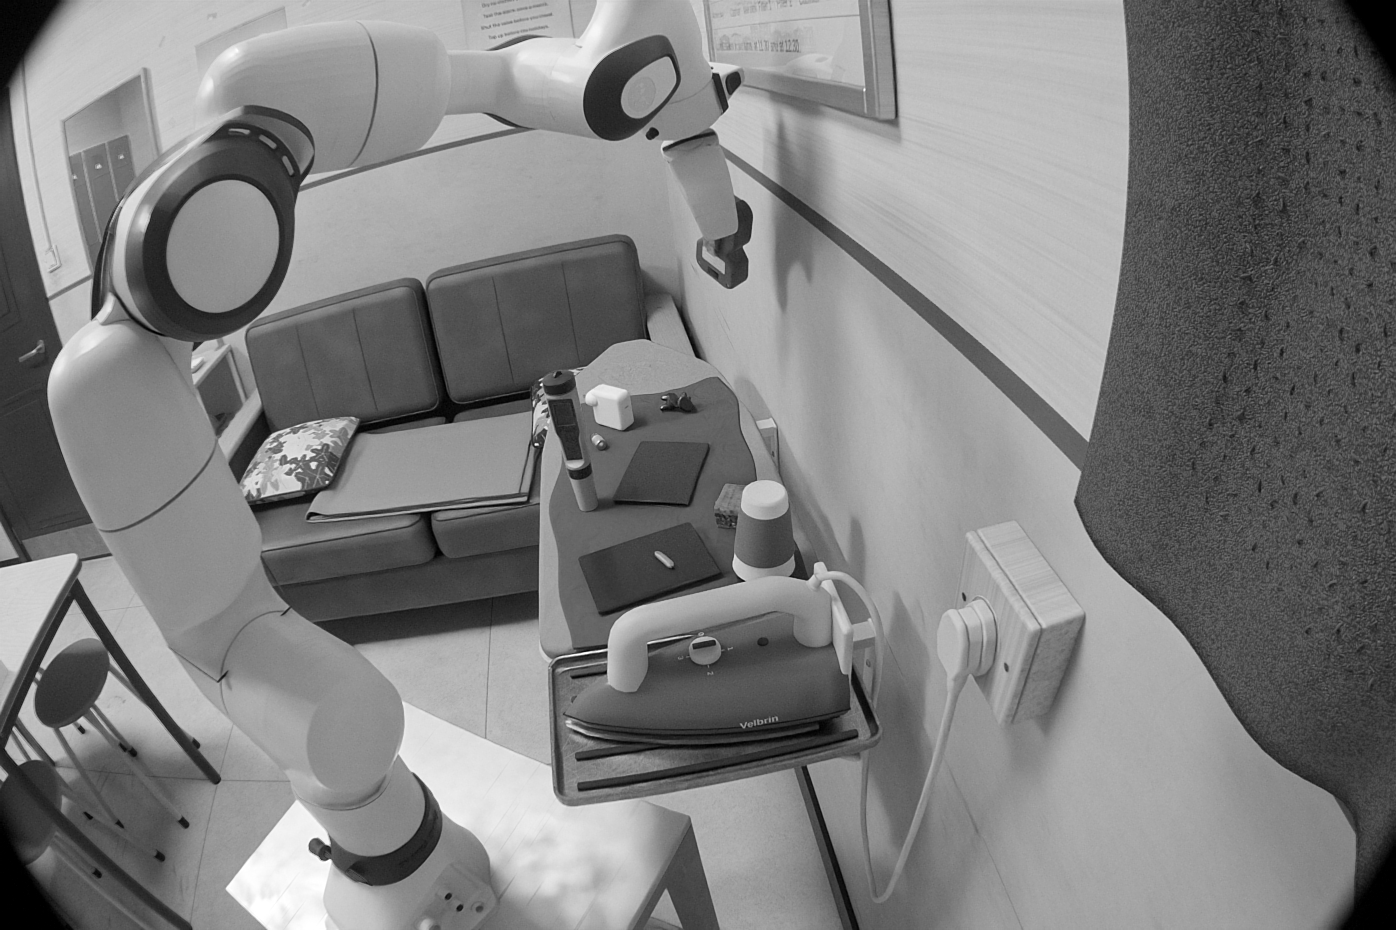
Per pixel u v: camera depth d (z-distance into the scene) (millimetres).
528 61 576
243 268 297
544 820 715
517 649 1830
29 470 2016
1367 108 67
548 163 1954
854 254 612
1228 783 216
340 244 1948
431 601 1777
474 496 1628
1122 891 292
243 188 288
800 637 611
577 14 1729
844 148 572
